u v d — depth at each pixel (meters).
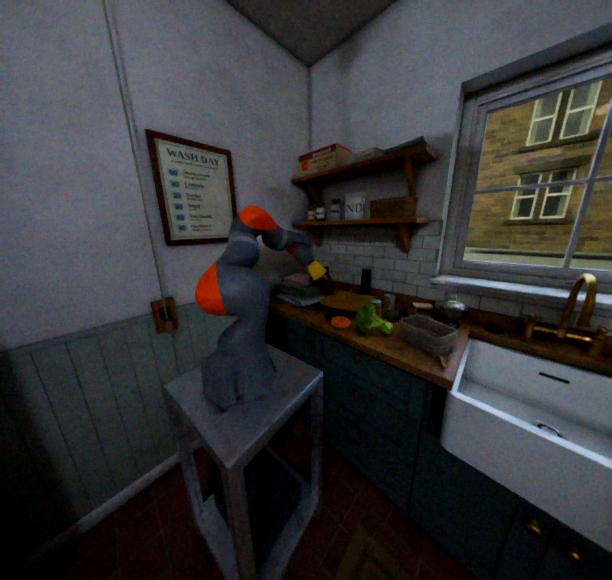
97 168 0.834
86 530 0.977
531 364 0.858
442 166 1.076
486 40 0.888
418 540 0.928
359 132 1.351
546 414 0.824
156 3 0.883
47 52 0.707
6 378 0.748
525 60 0.842
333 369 1.103
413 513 0.913
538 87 0.909
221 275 0.631
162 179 0.987
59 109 0.744
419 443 0.829
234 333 0.670
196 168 1.084
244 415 0.626
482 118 1.049
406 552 0.894
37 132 0.718
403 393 0.846
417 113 1.110
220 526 0.881
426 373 0.732
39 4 0.682
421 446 0.825
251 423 0.599
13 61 0.664
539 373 0.845
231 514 0.549
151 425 1.122
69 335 0.842
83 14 0.749
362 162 1.151
